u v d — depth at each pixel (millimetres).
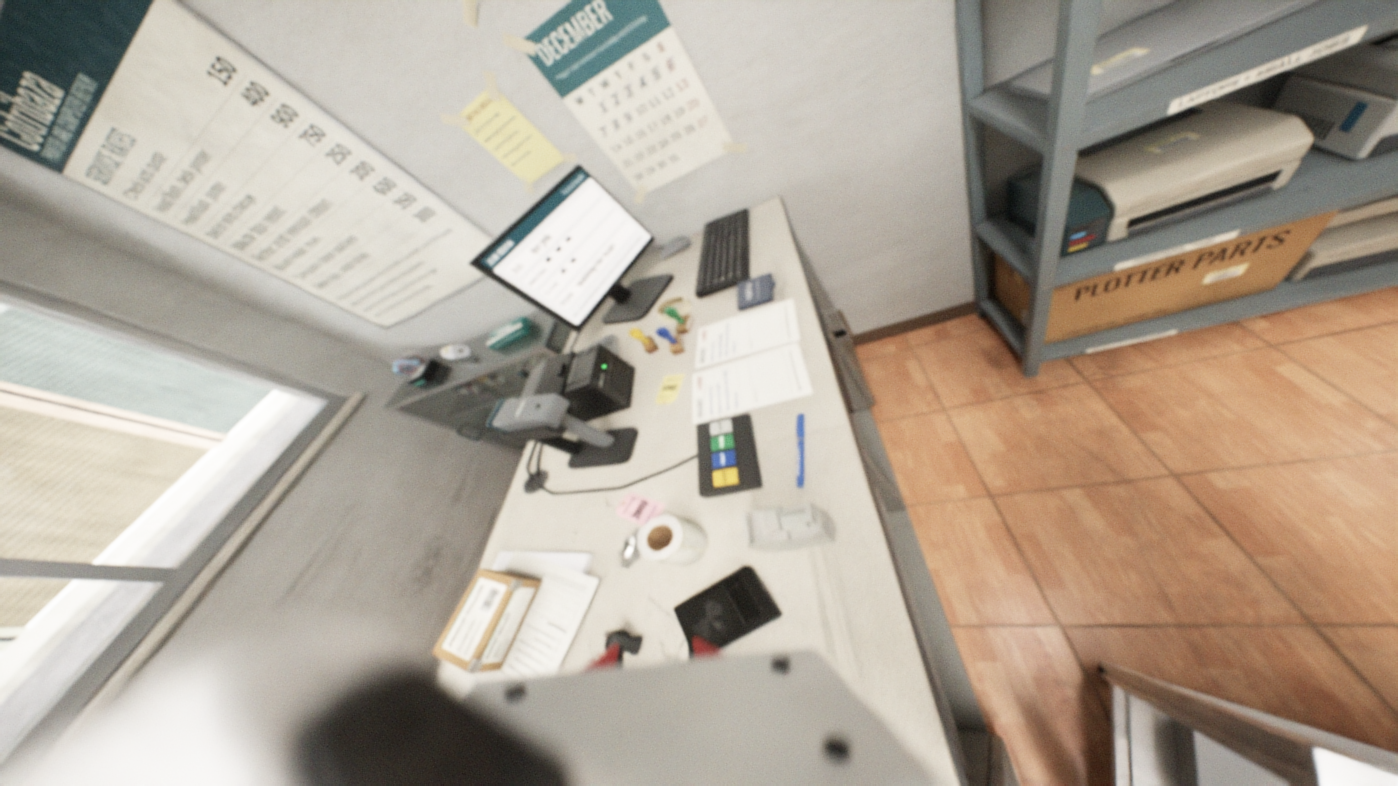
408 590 1607
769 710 104
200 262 1341
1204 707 424
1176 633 844
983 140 982
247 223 1207
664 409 743
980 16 780
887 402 1518
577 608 544
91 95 913
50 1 775
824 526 411
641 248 1074
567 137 1004
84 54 847
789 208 1182
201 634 1153
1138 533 969
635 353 922
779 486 529
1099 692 842
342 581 1451
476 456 2064
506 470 2179
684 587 501
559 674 128
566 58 861
